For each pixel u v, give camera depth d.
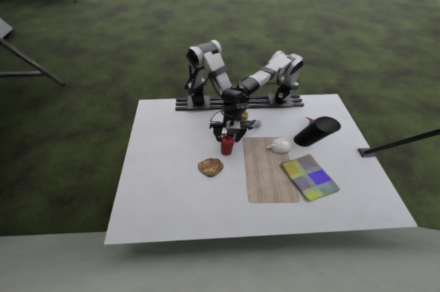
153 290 0.407
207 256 0.615
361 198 0.653
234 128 0.463
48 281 0.474
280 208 0.631
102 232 1.132
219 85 0.528
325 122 0.659
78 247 0.799
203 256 0.617
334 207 0.635
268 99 0.926
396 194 0.663
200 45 0.462
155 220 0.606
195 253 0.652
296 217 0.616
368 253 0.582
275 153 0.748
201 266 0.532
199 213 0.620
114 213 0.617
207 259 0.587
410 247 0.623
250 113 0.872
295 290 0.383
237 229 0.594
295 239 0.785
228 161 0.730
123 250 0.726
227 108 0.485
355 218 0.616
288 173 0.686
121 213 0.617
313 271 0.469
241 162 0.728
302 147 0.769
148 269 0.526
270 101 0.884
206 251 0.670
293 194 0.655
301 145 0.758
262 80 0.472
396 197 0.657
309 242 0.732
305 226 0.601
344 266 0.492
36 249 0.795
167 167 0.712
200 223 0.602
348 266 0.491
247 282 0.426
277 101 0.874
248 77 0.469
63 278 0.488
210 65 0.476
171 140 0.782
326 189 0.656
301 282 0.415
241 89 0.443
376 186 0.678
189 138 0.789
